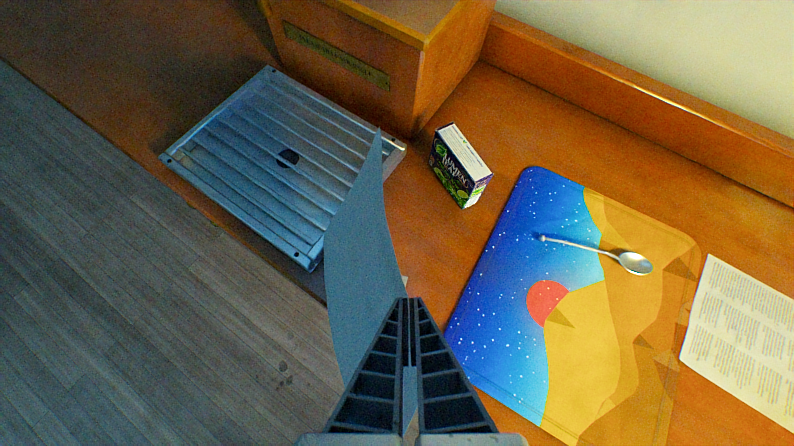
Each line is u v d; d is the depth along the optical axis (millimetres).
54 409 1077
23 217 1357
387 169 428
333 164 452
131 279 1257
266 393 1105
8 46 543
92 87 509
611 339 363
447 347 110
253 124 456
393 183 445
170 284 1251
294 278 390
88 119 483
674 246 410
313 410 1086
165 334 1177
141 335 1175
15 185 1419
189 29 567
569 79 479
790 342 367
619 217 425
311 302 1231
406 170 454
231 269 1279
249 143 464
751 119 429
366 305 233
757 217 432
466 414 91
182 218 1365
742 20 365
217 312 1211
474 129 485
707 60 409
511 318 371
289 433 1058
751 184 442
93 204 1386
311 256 376
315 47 430
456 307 378
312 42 426
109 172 1452
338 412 87
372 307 220
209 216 424
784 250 413
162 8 589
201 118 487
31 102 1611
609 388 343
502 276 391
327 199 429
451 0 324
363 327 243
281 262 397
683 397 343
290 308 1221
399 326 124
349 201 329
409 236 414
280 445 1045
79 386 1105
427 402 88
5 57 533
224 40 557
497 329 366
